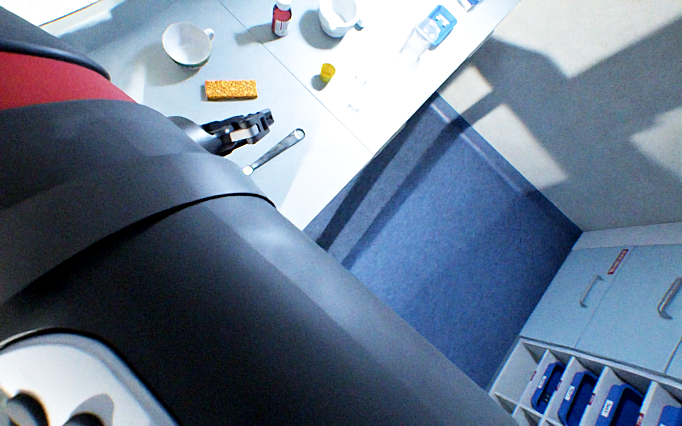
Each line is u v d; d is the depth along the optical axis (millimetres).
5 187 101
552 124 1683
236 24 917
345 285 117
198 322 92
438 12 1077
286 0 841
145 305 93
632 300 1519
